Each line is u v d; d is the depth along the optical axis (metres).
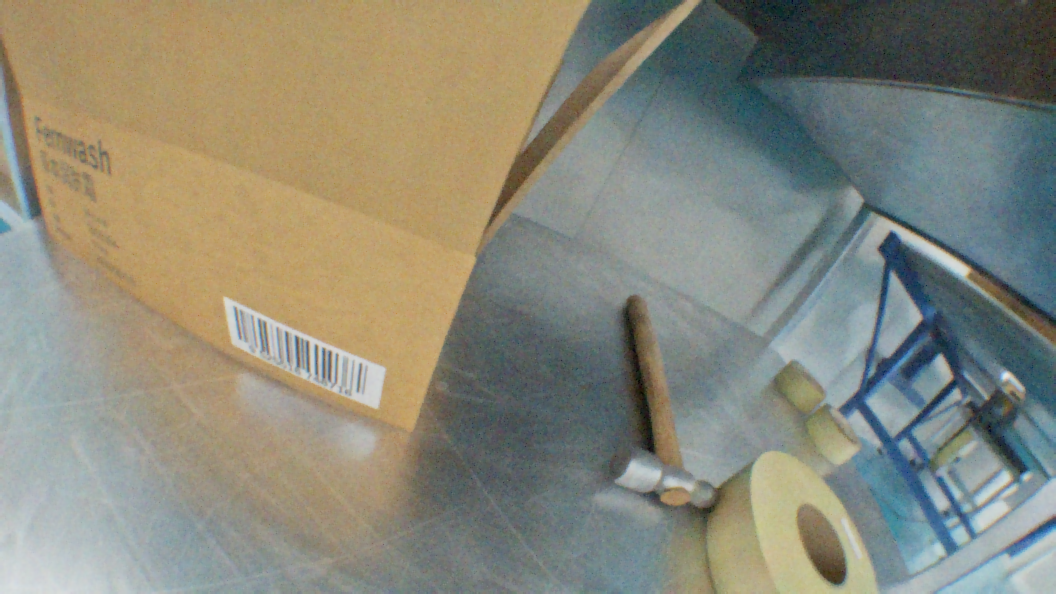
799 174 0.566
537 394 0.259
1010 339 0.241
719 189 0.608
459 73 0.074
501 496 0.178
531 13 0.062
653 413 0.277
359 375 0.159
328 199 0.108
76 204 0.097
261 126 0.086
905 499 0.806
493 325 0.306
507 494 0.180
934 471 0.548
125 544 0.060
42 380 0.066
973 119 0.106
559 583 0.146
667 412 0.273
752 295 0.745
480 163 0.093
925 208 0.295
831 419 0.391
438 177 0.098
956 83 0.097
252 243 0.118
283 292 0.132
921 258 0.440
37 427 0.054
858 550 0.172
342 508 0.133
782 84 0.350
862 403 0.777
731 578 0.159
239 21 0.058
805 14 0.267
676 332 0.485
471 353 0.264
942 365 0.892
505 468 0.194
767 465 0.225
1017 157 0.082
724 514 0.201
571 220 0.668
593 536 0.177
